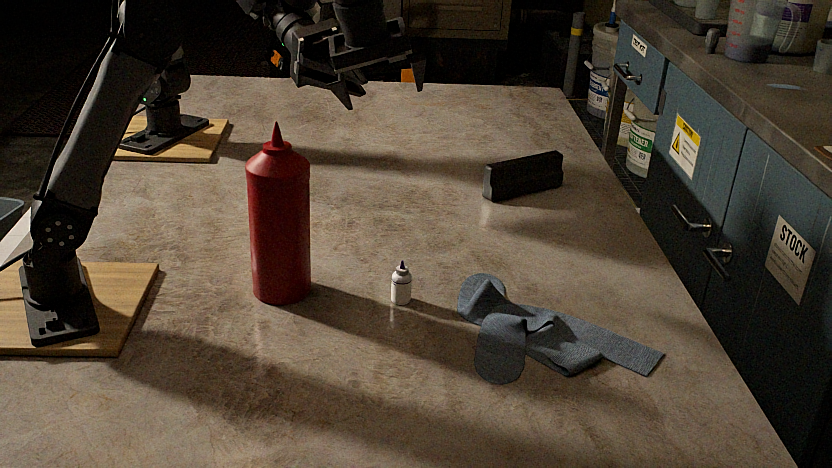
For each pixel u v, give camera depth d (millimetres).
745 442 874
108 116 926
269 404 892
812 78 1670
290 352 977
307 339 1003
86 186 950
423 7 4252
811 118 1441
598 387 946
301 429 859
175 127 1520
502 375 953
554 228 1302
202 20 5397
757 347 1456
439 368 963
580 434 873
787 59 1796
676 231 1839
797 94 1566
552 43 4430
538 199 1397
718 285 1619
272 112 1720
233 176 1421
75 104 892
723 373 981
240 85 1870
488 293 1068
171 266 1142
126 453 816
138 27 879
